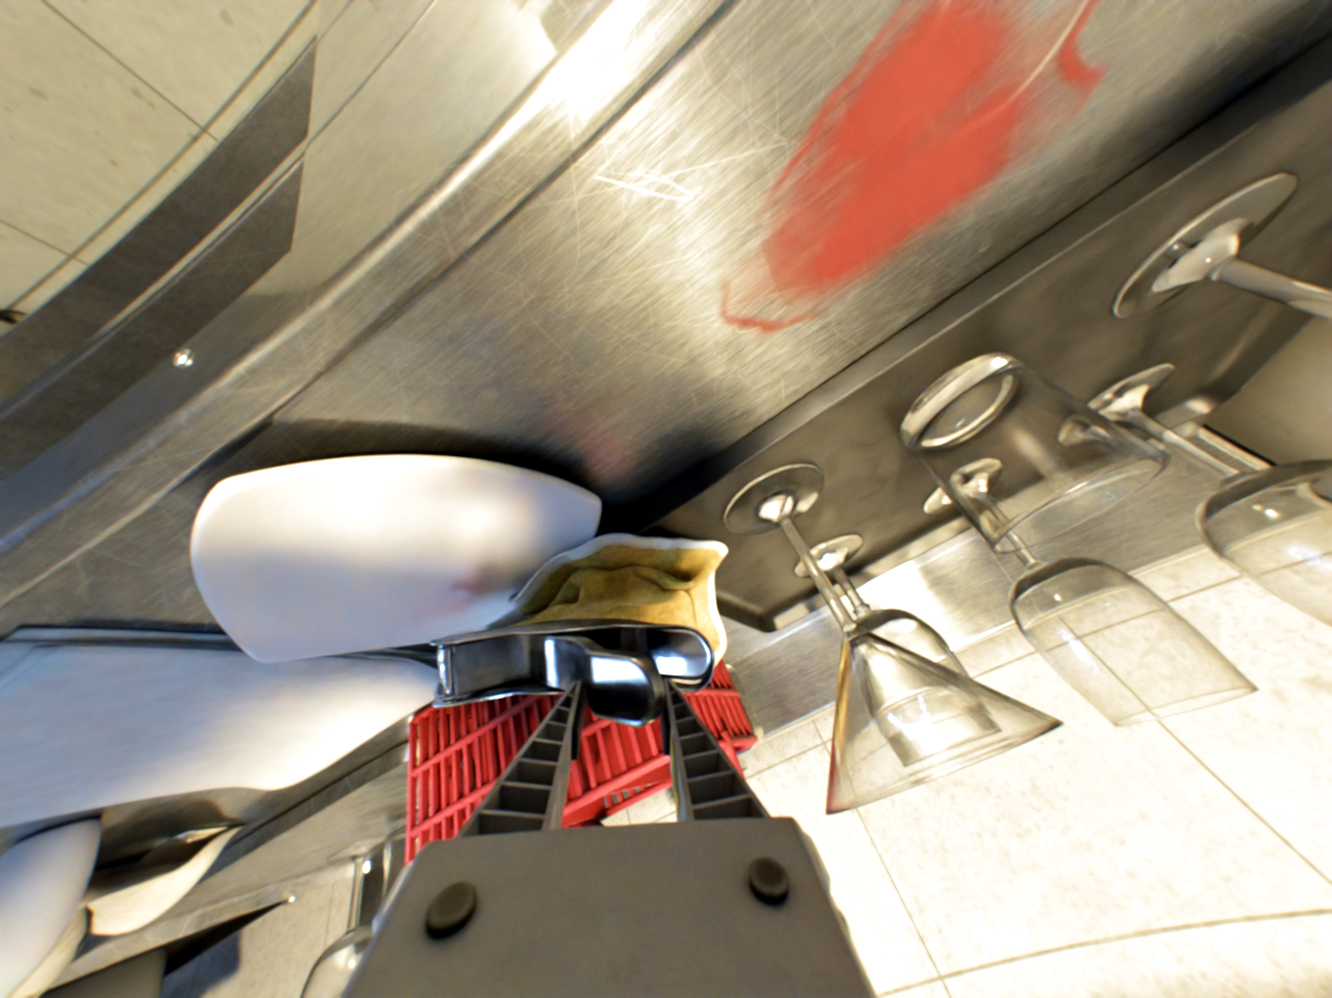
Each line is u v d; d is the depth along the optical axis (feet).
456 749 1.209
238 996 2.829
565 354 0.604
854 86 0.487
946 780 1.709
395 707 1.126
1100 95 0.599
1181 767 1.503
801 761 1.935
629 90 0.406
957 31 0.487
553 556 0.903
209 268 1.362
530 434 0.687
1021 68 0.539
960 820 1.657
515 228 0.475
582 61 0.383
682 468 0.875
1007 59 0.526
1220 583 1.612
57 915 1.045
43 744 0.834
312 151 0.857
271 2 2.183
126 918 1.394
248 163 2.005
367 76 0.866
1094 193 0.709
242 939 2.980
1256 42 0.630
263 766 1.179
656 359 0.659
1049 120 0.596
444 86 0.631
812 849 0.330
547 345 0.585
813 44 0.450
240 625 0.734
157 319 1.420
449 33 0.708
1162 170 0.663
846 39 0.457
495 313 0.533
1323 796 1.405
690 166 0.487
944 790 1.702
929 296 0.749
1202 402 1.371
